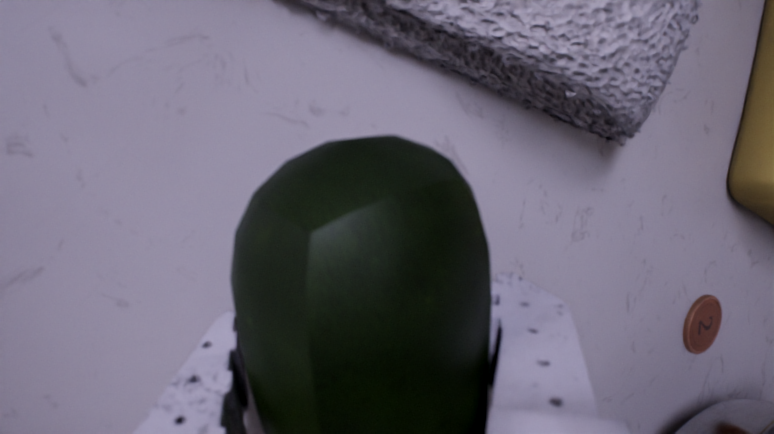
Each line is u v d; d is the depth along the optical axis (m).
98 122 0.098
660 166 0.170
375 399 0.073
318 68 0.115
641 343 0.178
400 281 0.068
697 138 0.177
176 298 0.109
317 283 0.067
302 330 0.069
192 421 0.075
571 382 0.080
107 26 0.096
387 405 0.074
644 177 0.167
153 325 0.107
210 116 0.107
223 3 0.105
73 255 0.099
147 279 0.106
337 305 0.067
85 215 0.099
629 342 0.175
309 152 0.082
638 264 0.171
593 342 0.166
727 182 0.189
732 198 0.192
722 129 0.183
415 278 0.069
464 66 0.126
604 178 0.158
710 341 0.195
